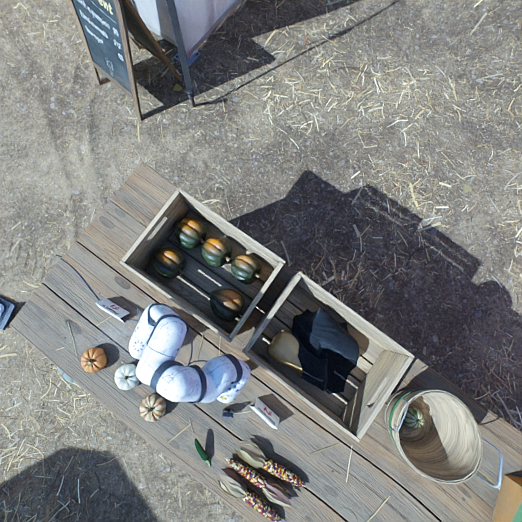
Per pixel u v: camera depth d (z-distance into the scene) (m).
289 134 2.385
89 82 2.449
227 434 1.195
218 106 2.420
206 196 2.297
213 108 2.416
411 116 2.422
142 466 1.986
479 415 1.213
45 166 2.326
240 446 1.146
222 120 2.400
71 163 2.331
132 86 2.110
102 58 2.129
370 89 2.458
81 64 2.477
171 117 2.401
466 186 2.326
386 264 2.223
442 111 2.434
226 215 2.274
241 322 1.051
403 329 2.148
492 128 2.413
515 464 1.191
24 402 2.045
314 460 1.181
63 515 1.943
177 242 1.307
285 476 1.136
